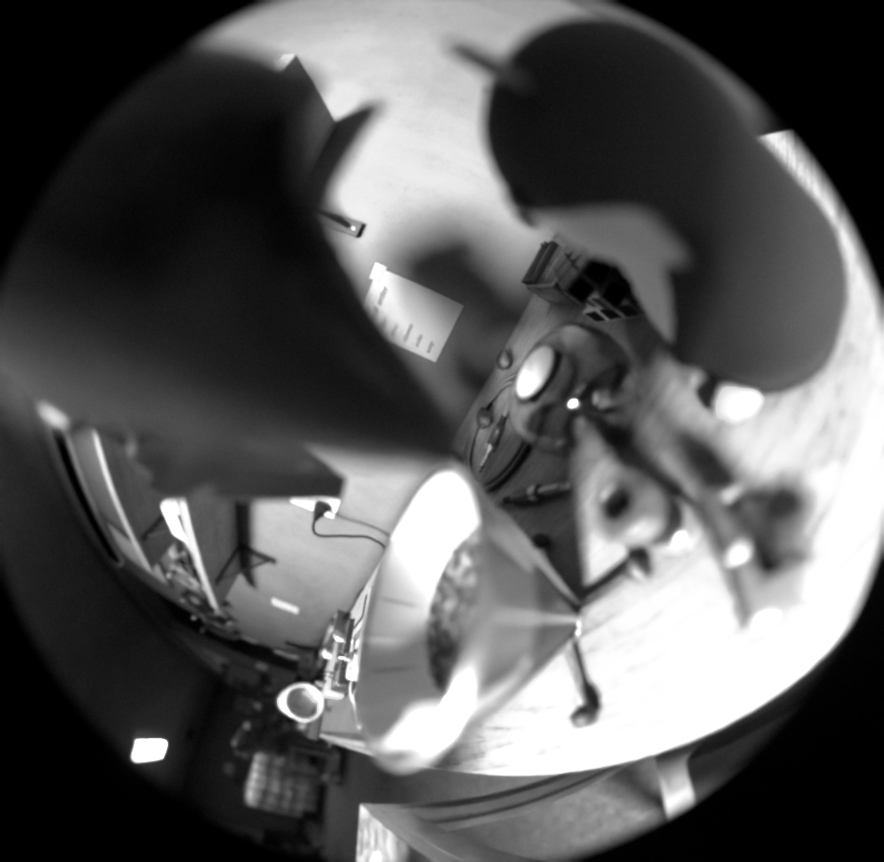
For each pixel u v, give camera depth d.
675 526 0.069
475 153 0.280
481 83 0.211
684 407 0.102
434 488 0.133
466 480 0.083
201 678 2.397
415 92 0.222
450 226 0.336
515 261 0.361
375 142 0.266
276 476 0.093
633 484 0.071
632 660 0.070
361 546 0.624
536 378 0.148
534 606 0.071
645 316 0.145
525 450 0.232
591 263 0.139
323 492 0.103
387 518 0.579
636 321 0.153
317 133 0.223
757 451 0.060
